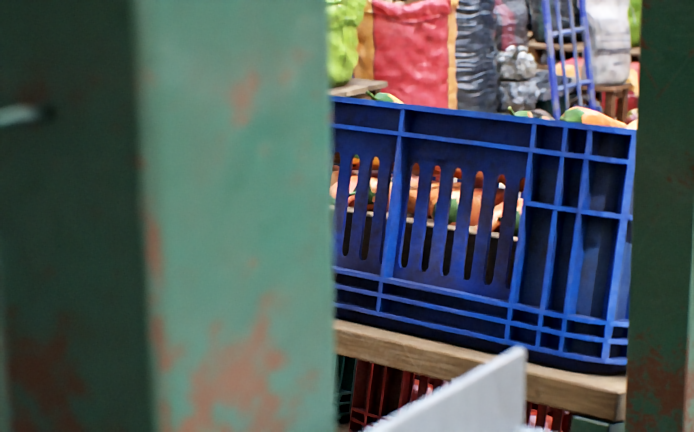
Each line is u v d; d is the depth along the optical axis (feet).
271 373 1.324
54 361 1.280
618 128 3.078
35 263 1.267
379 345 3.311
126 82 1.146
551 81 19.360
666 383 2.748
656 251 2.701
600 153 3.135
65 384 1.277
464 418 1.574
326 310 1.381
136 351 1.208
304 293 1.348
